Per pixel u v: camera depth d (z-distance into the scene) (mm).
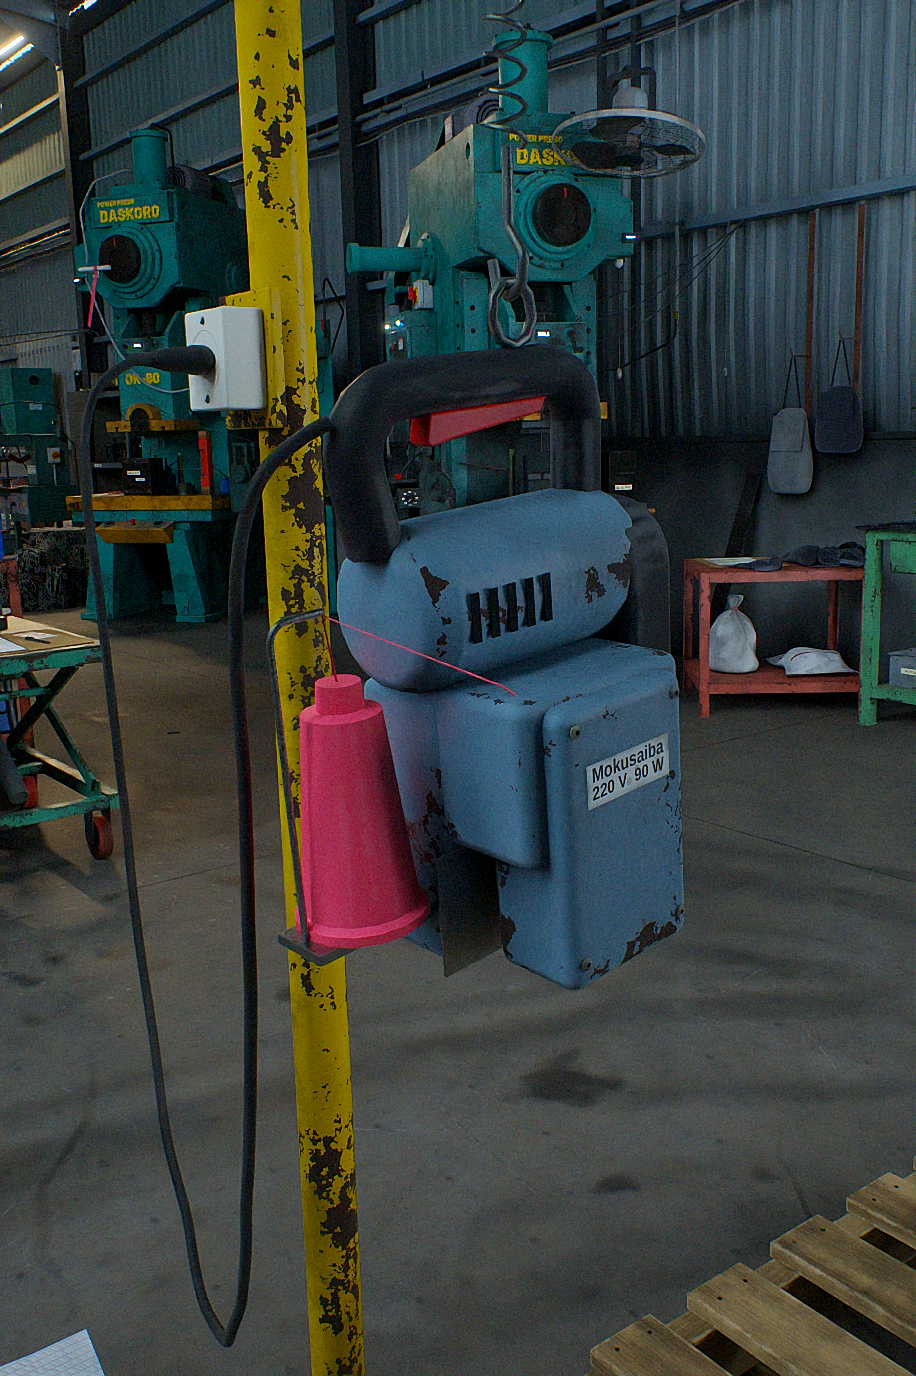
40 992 2802
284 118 915
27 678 3926
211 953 2991
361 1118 2247
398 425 8777
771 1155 2099
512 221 620
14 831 3984
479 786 605
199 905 3304
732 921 3101
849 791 4178
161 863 3643
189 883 3471
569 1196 2001
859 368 5740
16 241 13617
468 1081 2366
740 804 4065
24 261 13836
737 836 3747
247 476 8476
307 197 941
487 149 5288
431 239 5863
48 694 3733
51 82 12624
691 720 5259
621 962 634
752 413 6350
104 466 10916
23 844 3851
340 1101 1069
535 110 5485
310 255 950
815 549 5272
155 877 3526
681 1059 2428
